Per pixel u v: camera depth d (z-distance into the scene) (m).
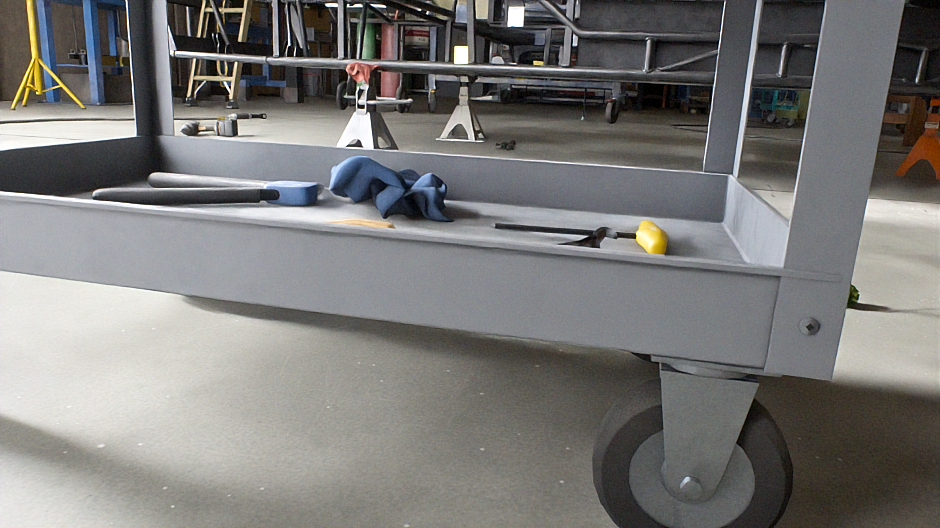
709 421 0.413
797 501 0.523
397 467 0.546
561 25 3.447
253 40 7.838
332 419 0.618
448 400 0.665
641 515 0.446
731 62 0.732
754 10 0.715
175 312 0.870
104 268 0.461
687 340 0.379
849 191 0.338
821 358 0.361
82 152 0.798
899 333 0.914
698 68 2.131
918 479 0.559
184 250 0.442
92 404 0.623
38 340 0.761
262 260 0.430
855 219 0.341
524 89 13.184
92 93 5.339
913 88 1.978
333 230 0.409
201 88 6.750
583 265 0.383
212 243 0.436
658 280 0.375
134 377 0.682
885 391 0.729
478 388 0.694
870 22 0.318
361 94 2.542
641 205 0.789
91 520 0.463
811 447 0.605
